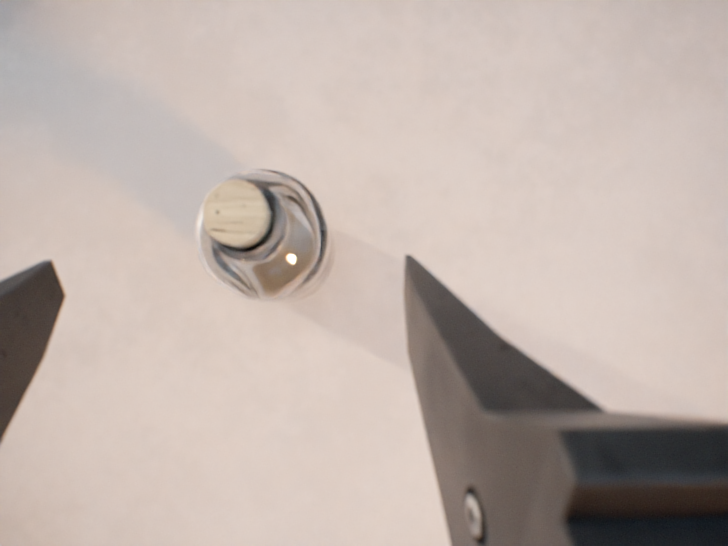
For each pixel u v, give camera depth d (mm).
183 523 224
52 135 234
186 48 237
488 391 77
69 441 226
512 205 234
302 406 228
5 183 232
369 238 232
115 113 234
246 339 229
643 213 234
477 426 76
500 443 67
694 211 235
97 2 237
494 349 87
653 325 232
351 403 228
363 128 235
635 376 230
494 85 237
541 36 239
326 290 231
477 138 236
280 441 227
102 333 229
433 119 236
